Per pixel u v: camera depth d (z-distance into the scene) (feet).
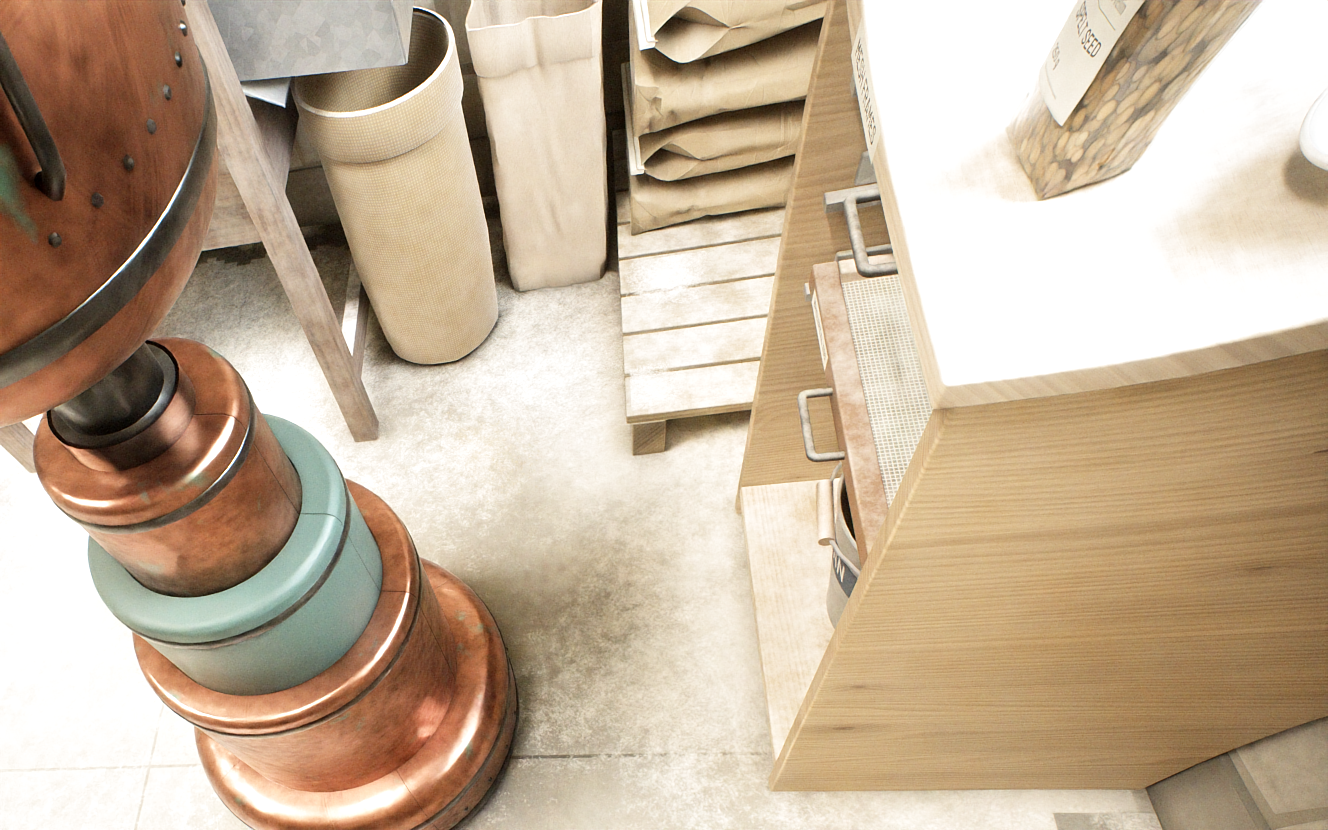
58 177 1.361
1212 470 1.895
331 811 3.902
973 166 1.807
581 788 4.367
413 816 3.900
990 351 1.605
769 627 4.257
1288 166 1.633
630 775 4.343
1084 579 2.293
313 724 3.215
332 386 5.279
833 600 4.031
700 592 4.711
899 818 3.982
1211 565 2.219
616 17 5.418
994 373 1.584
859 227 2.346
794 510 4.514
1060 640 2.608
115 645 5.428
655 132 5.068
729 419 5.173
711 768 4.272
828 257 3.332
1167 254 1.612
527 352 5.768
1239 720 3.086
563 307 5.874
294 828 3.946
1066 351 1.571
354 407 5.437
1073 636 2.582
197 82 1.760
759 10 4.291
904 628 2.586
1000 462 1.879
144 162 1.580
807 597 4.284
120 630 5.473
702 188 5.249
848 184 3.063
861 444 2.911
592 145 5.041
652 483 5.093
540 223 5.510
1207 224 1.620
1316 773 3.127
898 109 1.925
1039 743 3.391
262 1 3.749
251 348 6.364
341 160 4.552
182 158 1.696
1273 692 2.871
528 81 4.754
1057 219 1.701
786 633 4.224
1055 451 1.841
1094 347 1.562
